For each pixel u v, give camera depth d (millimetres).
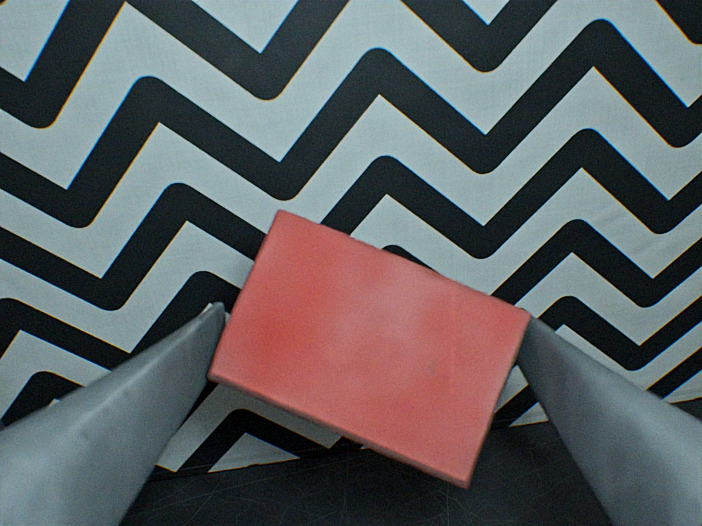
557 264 399
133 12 293
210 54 307
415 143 344
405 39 313
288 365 155
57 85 307
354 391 155
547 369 144
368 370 155
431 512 418
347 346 155
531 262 396
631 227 390
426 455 154
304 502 435
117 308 380
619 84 339
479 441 155
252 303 156
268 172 343
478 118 340
